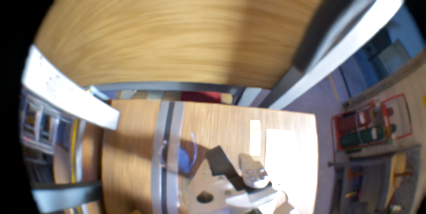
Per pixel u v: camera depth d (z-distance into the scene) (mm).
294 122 232
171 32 144
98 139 197
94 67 169
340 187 1042
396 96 397
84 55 118
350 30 66
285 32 137
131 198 150
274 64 211
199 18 126
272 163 203
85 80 205
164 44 165
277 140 216
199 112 213
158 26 128
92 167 171
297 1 85
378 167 642
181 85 373
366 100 977
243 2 102
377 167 659
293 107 1243
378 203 278
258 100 1206
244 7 109
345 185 809
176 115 206
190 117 209
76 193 67
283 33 140
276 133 219
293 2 88
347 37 76
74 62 115
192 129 204
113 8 68
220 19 129
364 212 512
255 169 101
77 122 188
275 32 141
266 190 82
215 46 179
